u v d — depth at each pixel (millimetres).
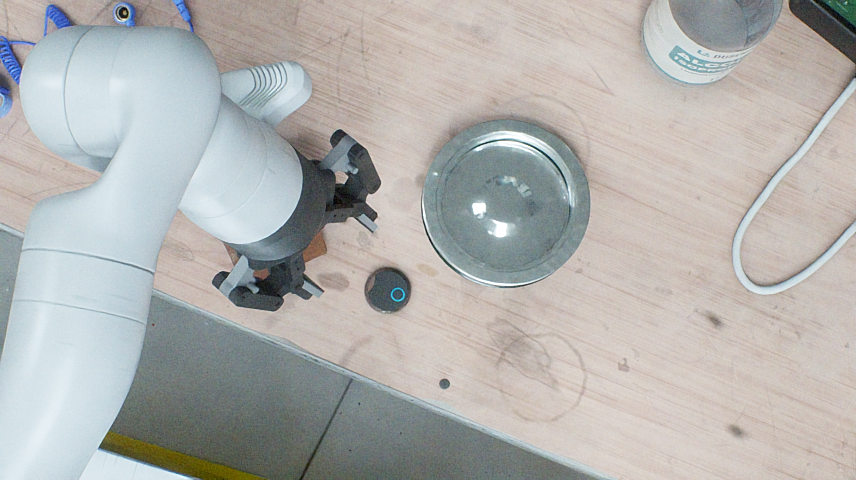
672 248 1225
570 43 1242
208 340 2010
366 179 1029
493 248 1214
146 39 754
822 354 1221
